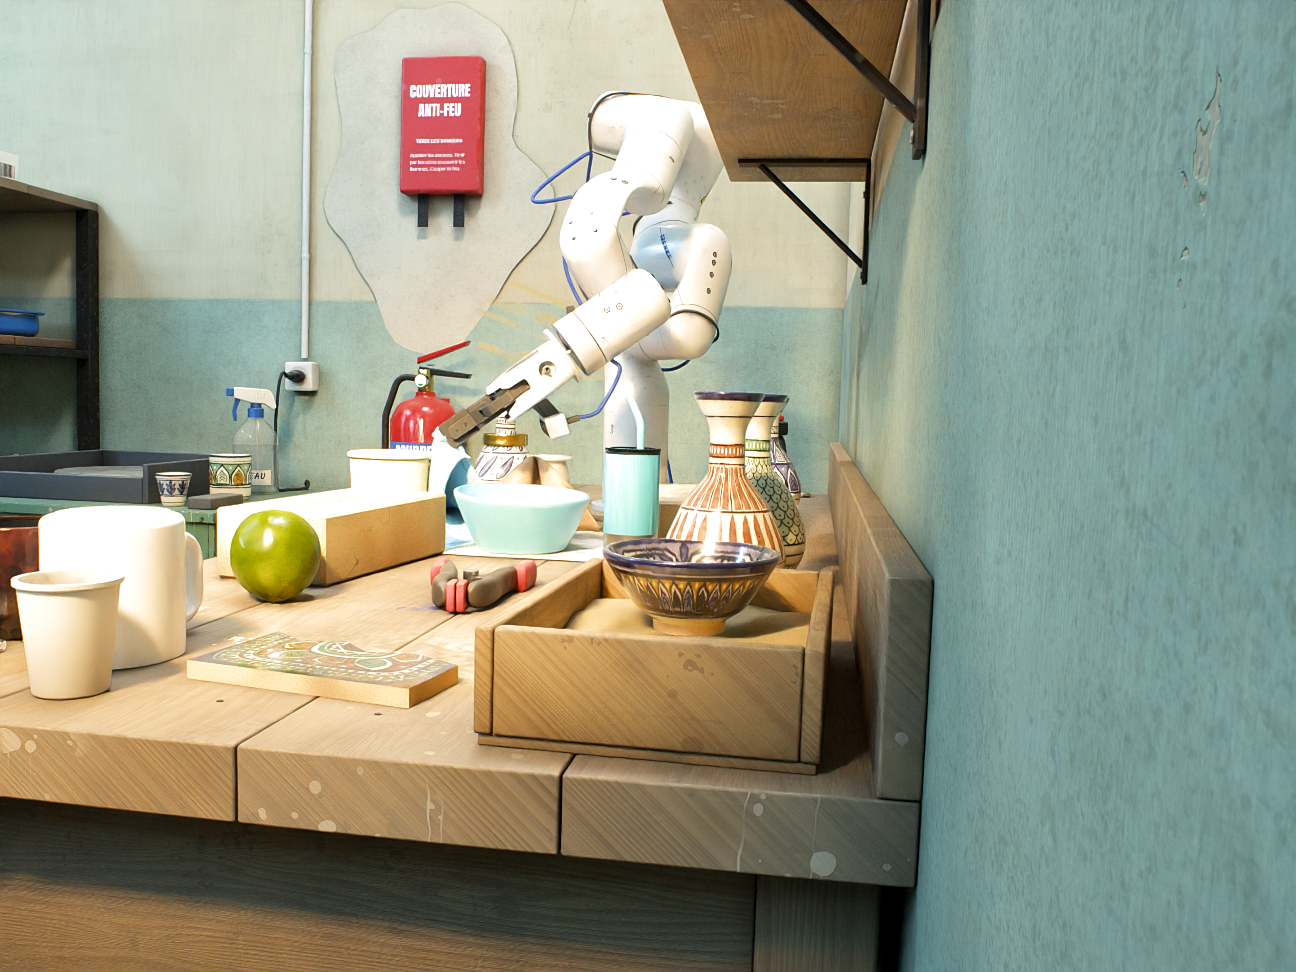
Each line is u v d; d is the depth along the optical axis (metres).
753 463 0.950
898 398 0.694
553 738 0.517
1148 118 0.180
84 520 0.635
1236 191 0.140
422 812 0.502
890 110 0.956
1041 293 0.263
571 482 2.321
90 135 2.438
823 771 0.503
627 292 1.263
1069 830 0.213
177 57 2.391
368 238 2.348
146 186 2.426
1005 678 0.289
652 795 0.484
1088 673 0.205
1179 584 0.157
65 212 2.462
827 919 0.512
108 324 2.462
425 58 2.262
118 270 2.452
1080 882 0.203
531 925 0.548
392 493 1.118
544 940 0.547
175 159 2.410
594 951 0.544
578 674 0.512
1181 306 0.160
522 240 2.296
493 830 0.497
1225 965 0.132
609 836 0.489
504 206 2.296
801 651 0.492
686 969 0.537
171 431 2.457
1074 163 0.233
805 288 2.218
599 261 1.277
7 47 2.454
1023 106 0.295
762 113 1.015
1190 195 0.158
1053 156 0.254
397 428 2.207
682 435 2.277
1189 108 0.160
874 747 0.494
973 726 0.338
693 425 2.272
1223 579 0.140
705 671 0.500
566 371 1.248
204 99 2.388
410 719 0.564
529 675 0.517
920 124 0.566
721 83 0.922
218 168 2.396
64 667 0.571
